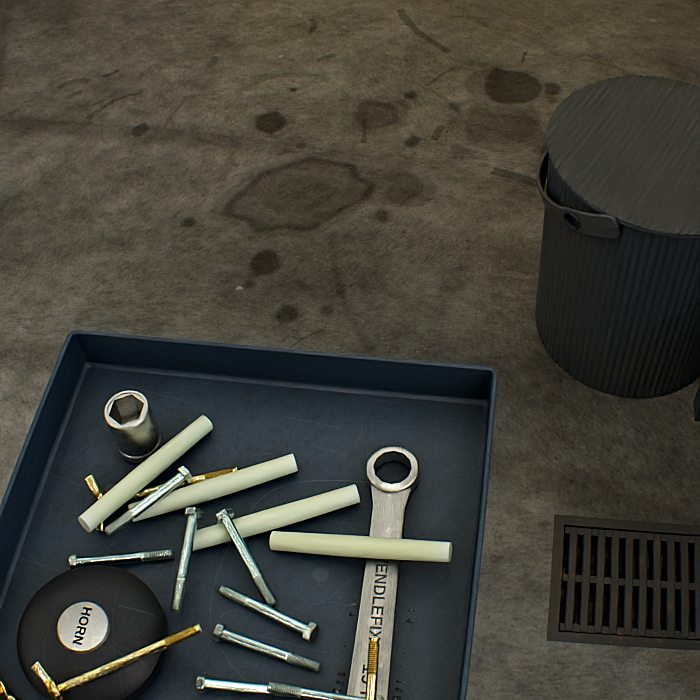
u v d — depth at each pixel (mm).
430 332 1464
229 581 523
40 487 568
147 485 565
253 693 475
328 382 598
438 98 1823
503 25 1974
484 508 505
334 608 509
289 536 524
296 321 1496
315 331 1480
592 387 1374
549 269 1312
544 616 1165
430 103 1815
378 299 1512
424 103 1816
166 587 522
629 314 1225
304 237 1609
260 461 571
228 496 557
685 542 1211
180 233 1637
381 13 2029
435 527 535
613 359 1305
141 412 552
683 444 1305
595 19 1976
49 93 1938
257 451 575
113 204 1698
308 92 1862
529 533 1240
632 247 1136
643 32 1939
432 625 498
